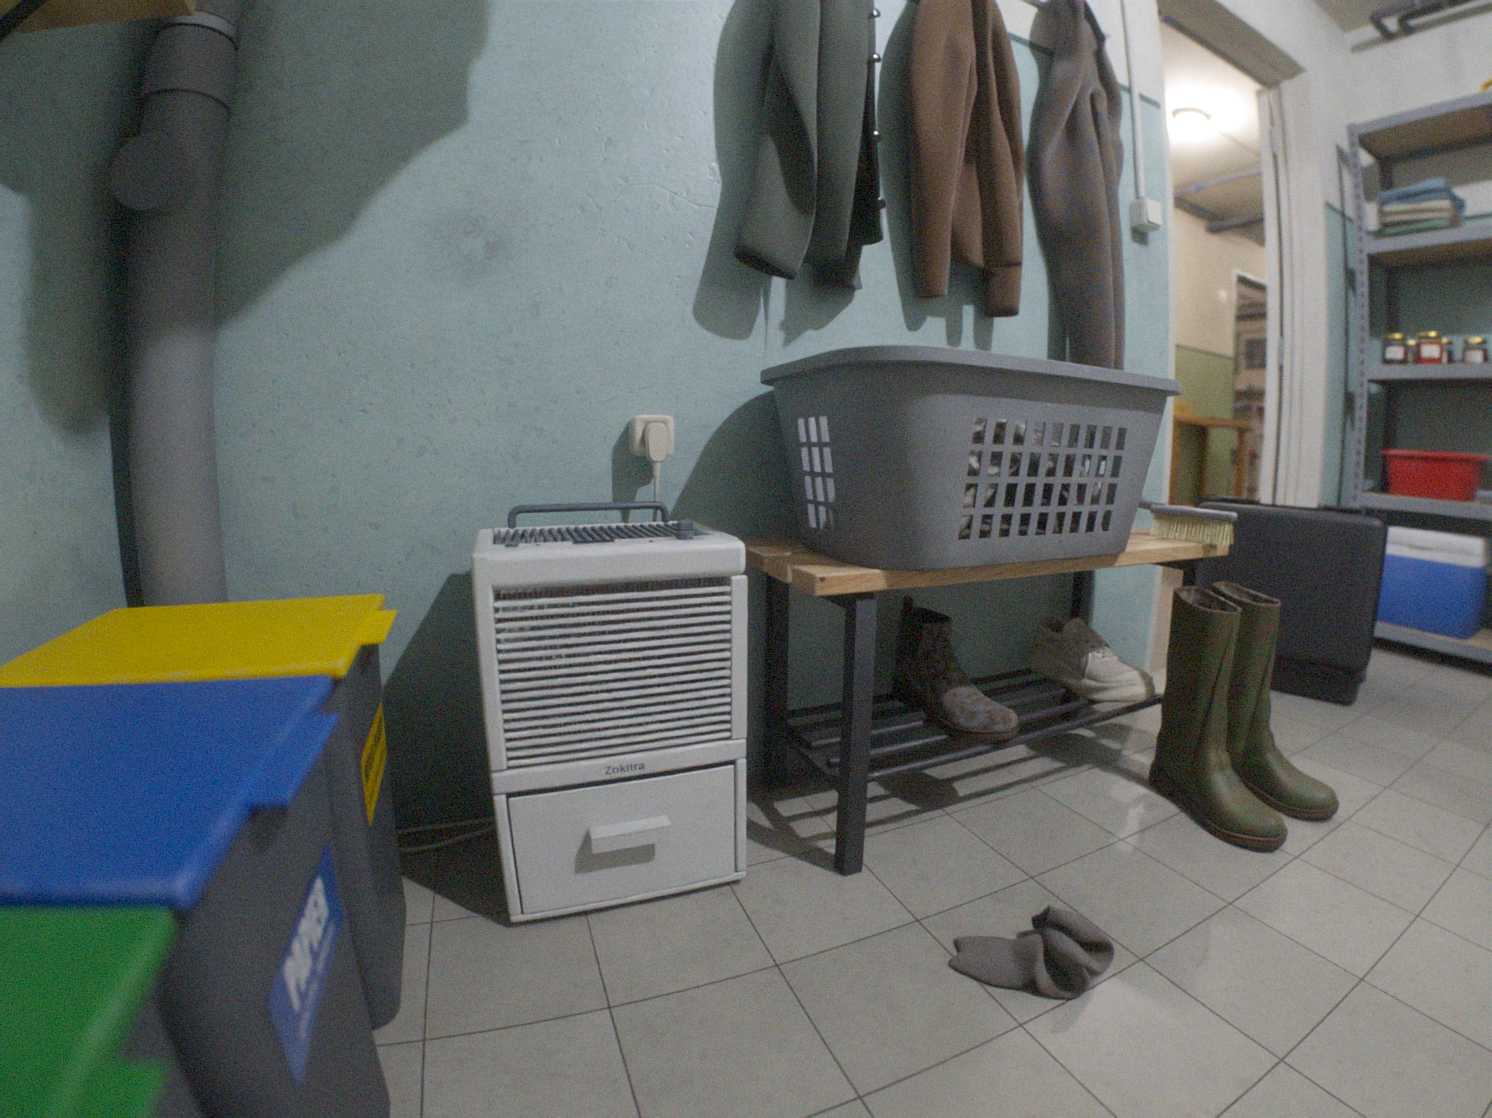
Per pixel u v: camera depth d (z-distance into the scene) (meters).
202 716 0.364
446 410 0.892
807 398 0.875
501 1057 0.549
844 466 0.818
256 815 0.296
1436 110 1.358
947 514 0.794
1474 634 1.538
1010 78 1.054
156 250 0.609
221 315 0.753
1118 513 0.919
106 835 0.225
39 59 0.410
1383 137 1.628
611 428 0.987
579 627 0.731
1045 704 1.430
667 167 0.960
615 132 0.921
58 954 0.152
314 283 0.797
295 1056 0.290
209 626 0.567
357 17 0.750
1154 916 0.743
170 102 0.582
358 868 0.535
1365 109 1.779
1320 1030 0.509
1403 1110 0.383
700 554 0.769
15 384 0.468
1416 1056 0.435
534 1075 0.532
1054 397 0.809
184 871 0.216
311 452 0.828
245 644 0.519
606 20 0.886
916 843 0.955
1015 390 0.782
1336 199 1.753
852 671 0.838
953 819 1.020
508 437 0.931
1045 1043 0.567
